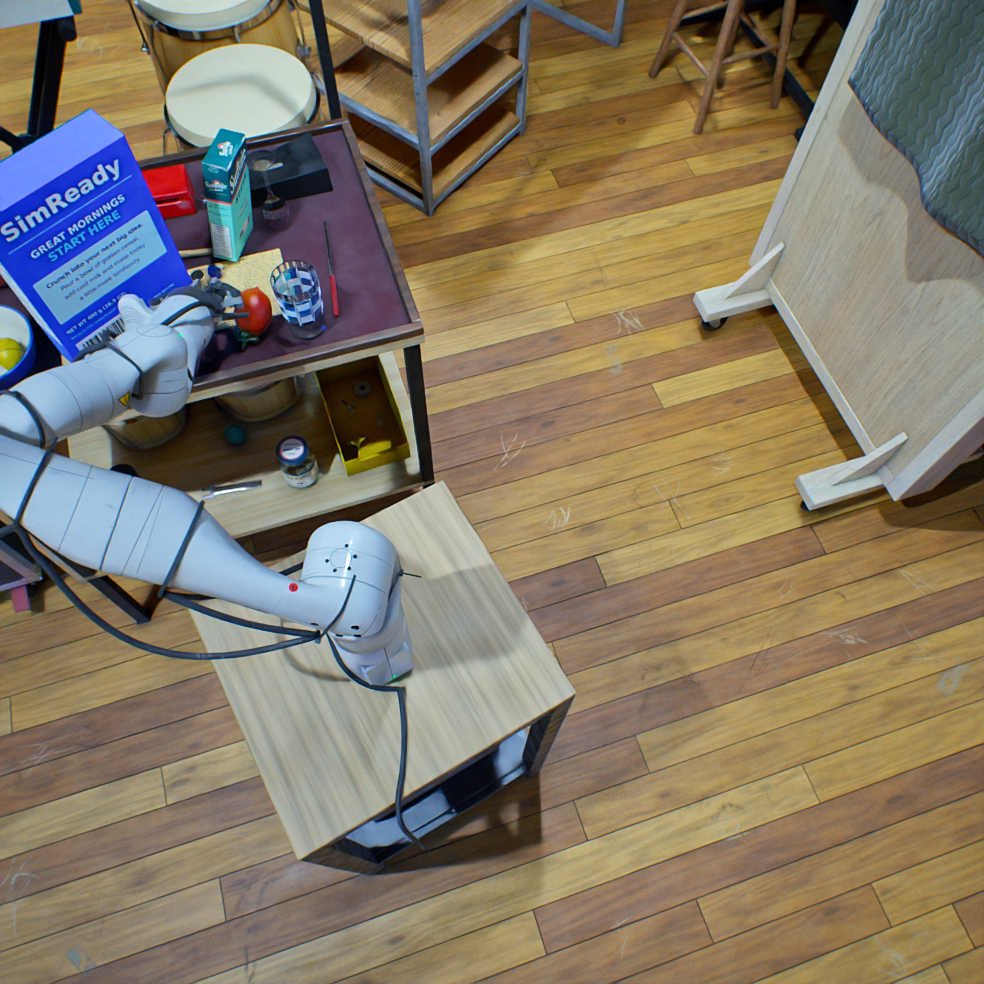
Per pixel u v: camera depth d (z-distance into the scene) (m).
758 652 1.865
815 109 1.776
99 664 1.838
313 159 1.370
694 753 1.762
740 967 1.583
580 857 1.668
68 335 1.144
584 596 1.921
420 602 1.132
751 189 2.522
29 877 1.642
